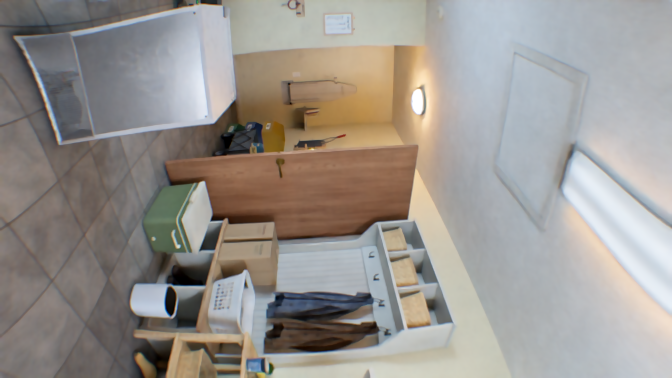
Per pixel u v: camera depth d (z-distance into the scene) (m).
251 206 2.942
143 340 1.905
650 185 0.952
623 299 1.074
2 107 1.010
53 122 1.216
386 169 2.826
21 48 1.066
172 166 2.596
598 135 1.215
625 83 1.018
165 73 1.209
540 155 1.689
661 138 0.896
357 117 5.496
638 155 0.997
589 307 1.279
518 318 1.949
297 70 4.997
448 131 3.106
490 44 2.102
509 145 2.023
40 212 1.155
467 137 2.690
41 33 1.169
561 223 1.535
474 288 2.675
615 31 1.022
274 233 2.901
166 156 2.632
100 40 1.099
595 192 1.185
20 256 1.045
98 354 1.409
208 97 1.277
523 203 1.887
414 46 3.894
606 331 1.154
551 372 1.521
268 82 5.049
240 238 2.668
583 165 1.274
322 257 3.024
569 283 1.451
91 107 1.219
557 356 1.487
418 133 4.101
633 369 1.017
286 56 4.864
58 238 1.254
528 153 1.810
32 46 1.067
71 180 1.380
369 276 2.803
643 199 0.985
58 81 1.142
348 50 4.904
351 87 5.160
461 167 2.867
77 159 1.435
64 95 1.200
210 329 2.088
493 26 2.012
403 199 3.054
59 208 1.278
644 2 0.904
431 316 2.457
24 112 1.090
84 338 1.330
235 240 2.674
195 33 1.155
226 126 4.619
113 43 1.115
